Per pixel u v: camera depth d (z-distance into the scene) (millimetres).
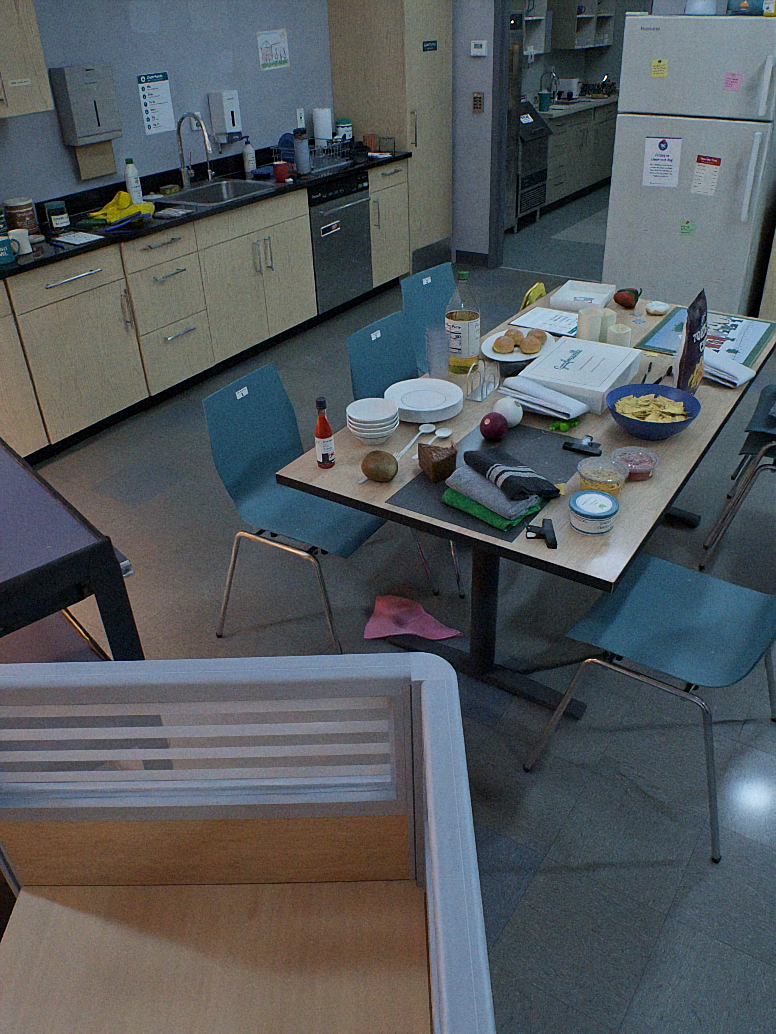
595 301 3139
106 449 3844
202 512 3339
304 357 4735
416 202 5612
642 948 1751
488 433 2154
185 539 3176
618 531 1810
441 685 872
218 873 1089
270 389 2557
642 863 1929
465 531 1830
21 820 1022
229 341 4445
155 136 4362
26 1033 934
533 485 1884
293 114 5198
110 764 1993
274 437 2594
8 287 3282
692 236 4500
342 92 5402
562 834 2008
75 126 3819
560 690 2427
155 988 981
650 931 1783
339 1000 964
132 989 980
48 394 3588
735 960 1716
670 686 1818
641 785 2123
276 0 4787
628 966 1718
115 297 3743
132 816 1018
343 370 4550
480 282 5854
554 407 2204
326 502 2513
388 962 1003
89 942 1033
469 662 2458
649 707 2355
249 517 2436
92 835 1042
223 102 4540
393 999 963
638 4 8080
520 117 6380
